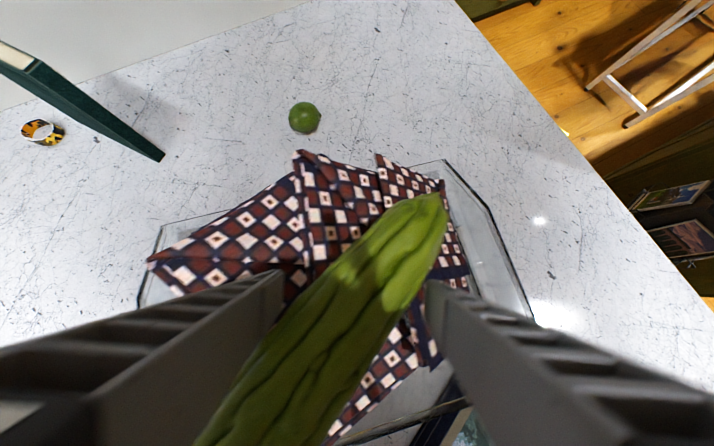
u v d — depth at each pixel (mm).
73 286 475
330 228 176
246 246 168
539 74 1669
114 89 585
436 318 87
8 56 324
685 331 492
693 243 703
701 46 1781
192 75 602
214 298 67
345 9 671
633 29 1800
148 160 544
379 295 86
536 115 607
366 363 82
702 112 1637
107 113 413
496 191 553
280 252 175
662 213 738
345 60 629
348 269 88
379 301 84
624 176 1077
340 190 187
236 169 545
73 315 462
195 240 159
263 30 644
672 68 1721
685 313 501
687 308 504
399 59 636
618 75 1690
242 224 177
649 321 495
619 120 1599
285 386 71
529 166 572
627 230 541
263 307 82
